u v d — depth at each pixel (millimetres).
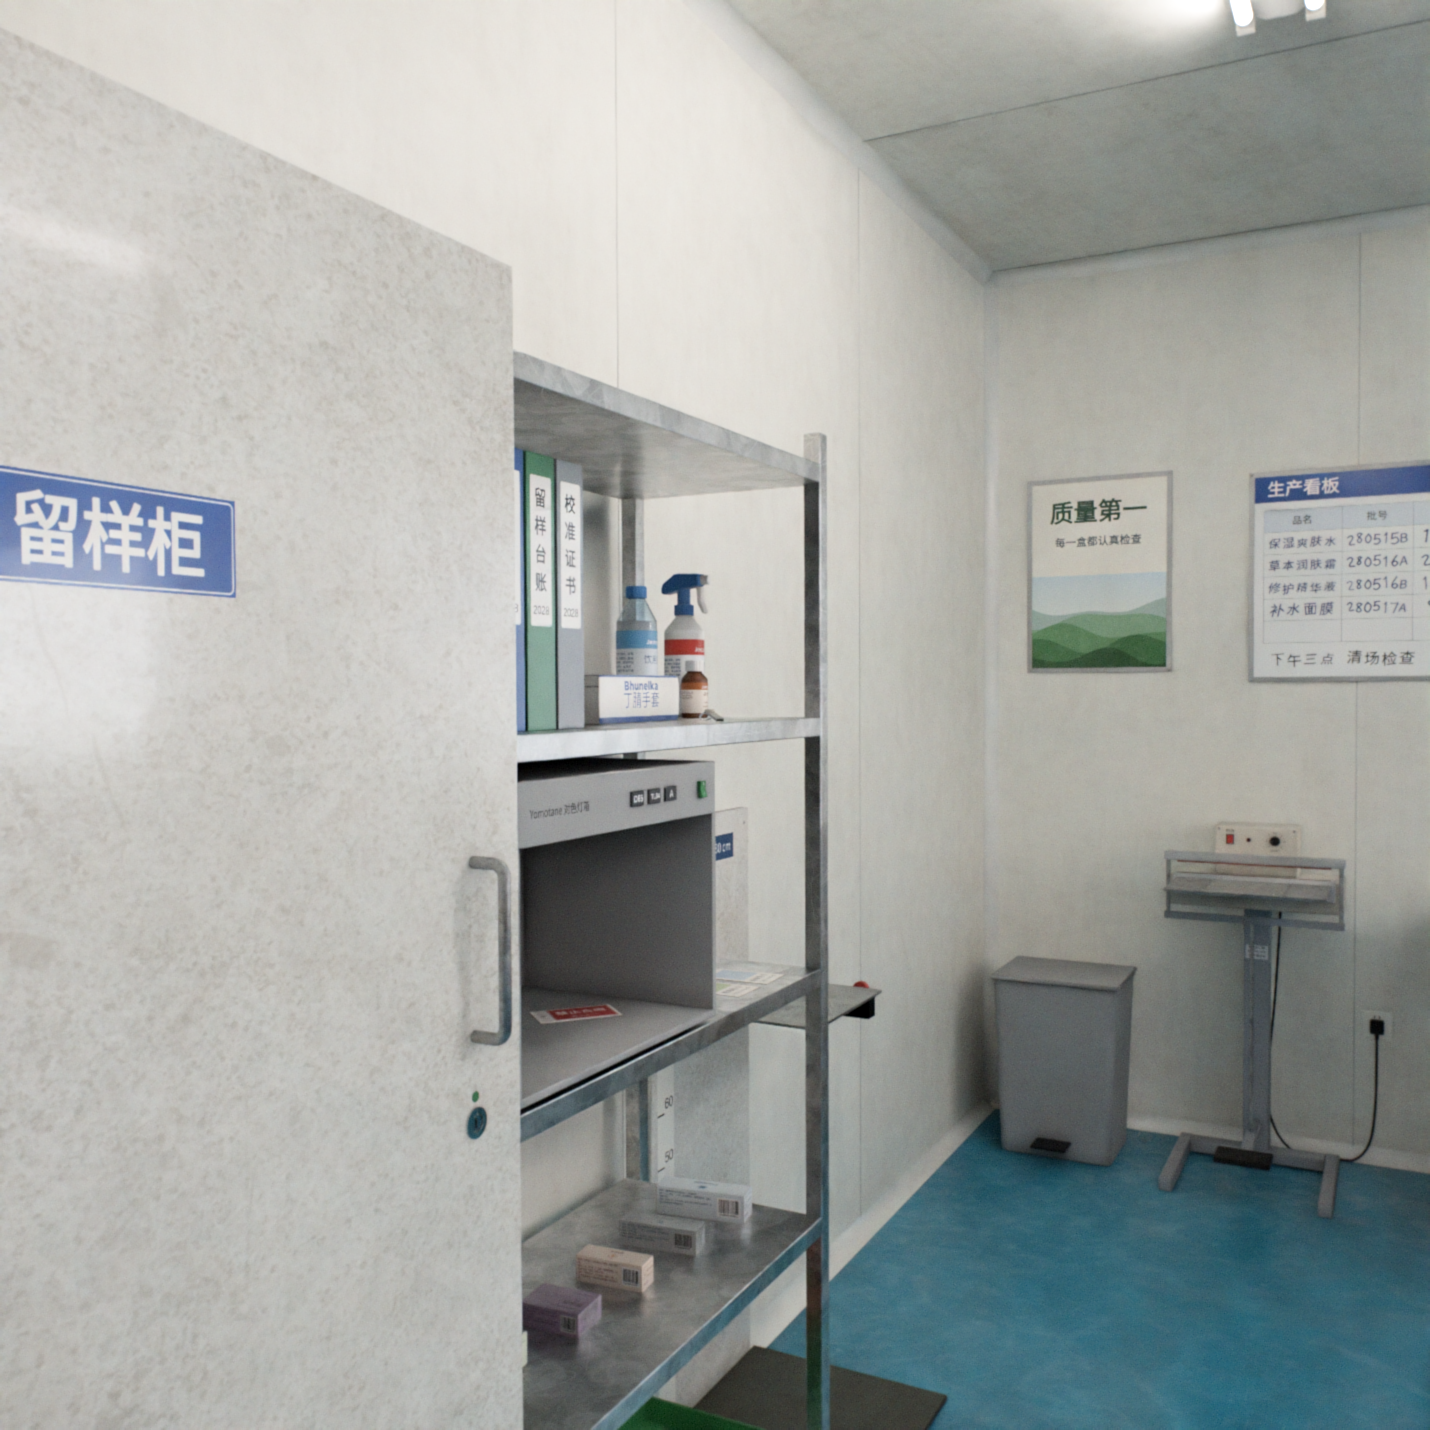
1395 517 3744
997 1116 4228
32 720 806
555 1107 1422
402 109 1788
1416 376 3716
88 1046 842
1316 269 3830
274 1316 983
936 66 2821
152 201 880
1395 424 3744
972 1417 2490
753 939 2779
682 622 2108
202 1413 925
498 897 1170
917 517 3695
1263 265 3897
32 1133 808
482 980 1203
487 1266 1213
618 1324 1736
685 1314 1762
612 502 2270
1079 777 4190
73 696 830
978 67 2826
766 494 2819
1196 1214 3438
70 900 830
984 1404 2534
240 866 951
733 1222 2062
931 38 2699
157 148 883
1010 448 4268
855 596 3281
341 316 1037
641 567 2233
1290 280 3863
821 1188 2084
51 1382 821
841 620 3201
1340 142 3228
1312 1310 2908
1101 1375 2639
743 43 2684
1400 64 2822
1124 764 4123
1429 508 3704
